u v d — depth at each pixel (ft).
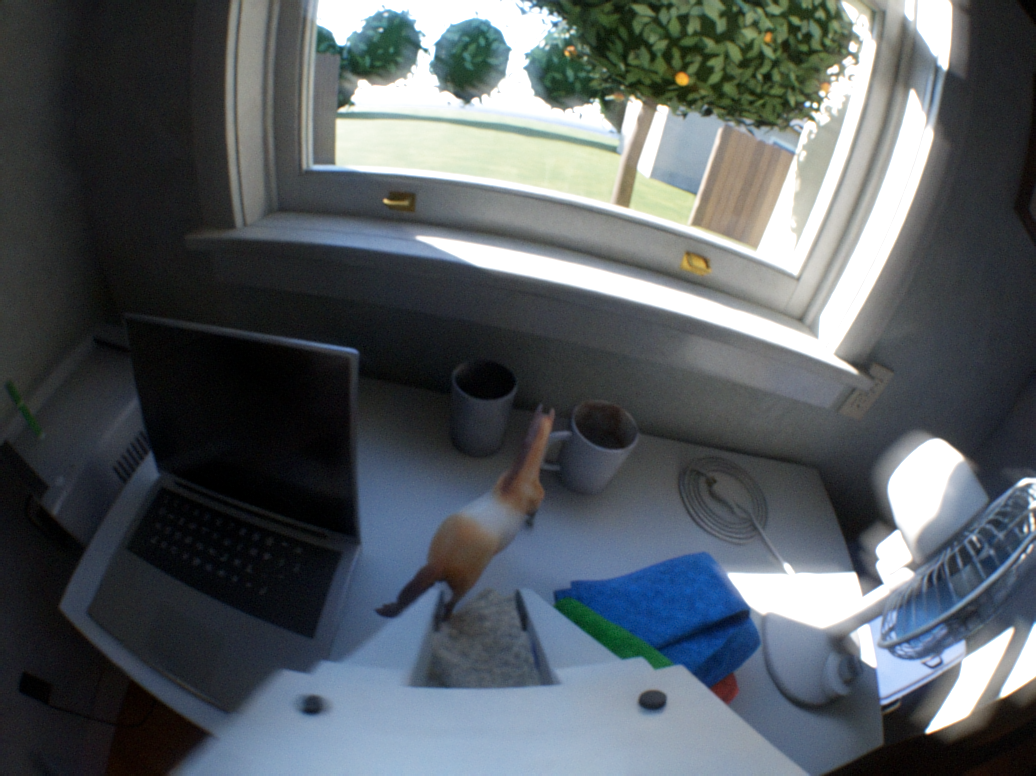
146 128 1.077
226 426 1.063
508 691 0.231
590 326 1.576
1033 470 0.929
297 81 1.201
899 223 0.960
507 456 1.686
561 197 1.507
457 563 0.909
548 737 0.174
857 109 0.912
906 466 0.791
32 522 1.093
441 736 0.174
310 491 1.141
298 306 1.753
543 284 1.378
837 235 1.309
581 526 1.476
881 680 1.048
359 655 0.312
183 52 0.845
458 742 0.169
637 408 1.895
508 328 1.639
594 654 0.329
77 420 1.189
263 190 1.495
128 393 1.296
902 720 1.302
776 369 1.552
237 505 1.209
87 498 0.979
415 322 1.738
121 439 1.202
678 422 1.918
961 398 1.408
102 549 0.909
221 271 1.595
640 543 1.446
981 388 1.306
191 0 0.659
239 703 0.729
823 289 1.460
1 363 0.895
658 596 1.090
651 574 1.172
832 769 0.642
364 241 1.408
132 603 0.806
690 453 1.864
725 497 1.613
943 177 0.727
